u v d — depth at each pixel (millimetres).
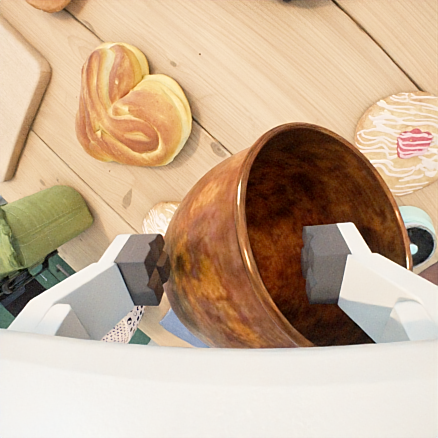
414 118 204
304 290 147
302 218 149
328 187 125
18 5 287
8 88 317
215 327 81
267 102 256
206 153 297
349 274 63
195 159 304
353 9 200
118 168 340
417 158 215
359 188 109
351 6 200
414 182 227
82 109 276
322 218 139
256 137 274
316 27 215
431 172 218
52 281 1506
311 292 70
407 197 249
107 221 383
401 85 213
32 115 340
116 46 242
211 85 265
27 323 53
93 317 68
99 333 71
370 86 222
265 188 147
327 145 99
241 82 256
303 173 127
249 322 70
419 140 205
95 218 388
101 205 374
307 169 123
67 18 277
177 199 333
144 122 252
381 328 56
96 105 266
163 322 416
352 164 102
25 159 387
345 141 95
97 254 419
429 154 211
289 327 60
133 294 78
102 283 69
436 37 190
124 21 261
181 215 94
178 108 257
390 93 218
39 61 293
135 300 79
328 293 69
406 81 210
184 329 409
